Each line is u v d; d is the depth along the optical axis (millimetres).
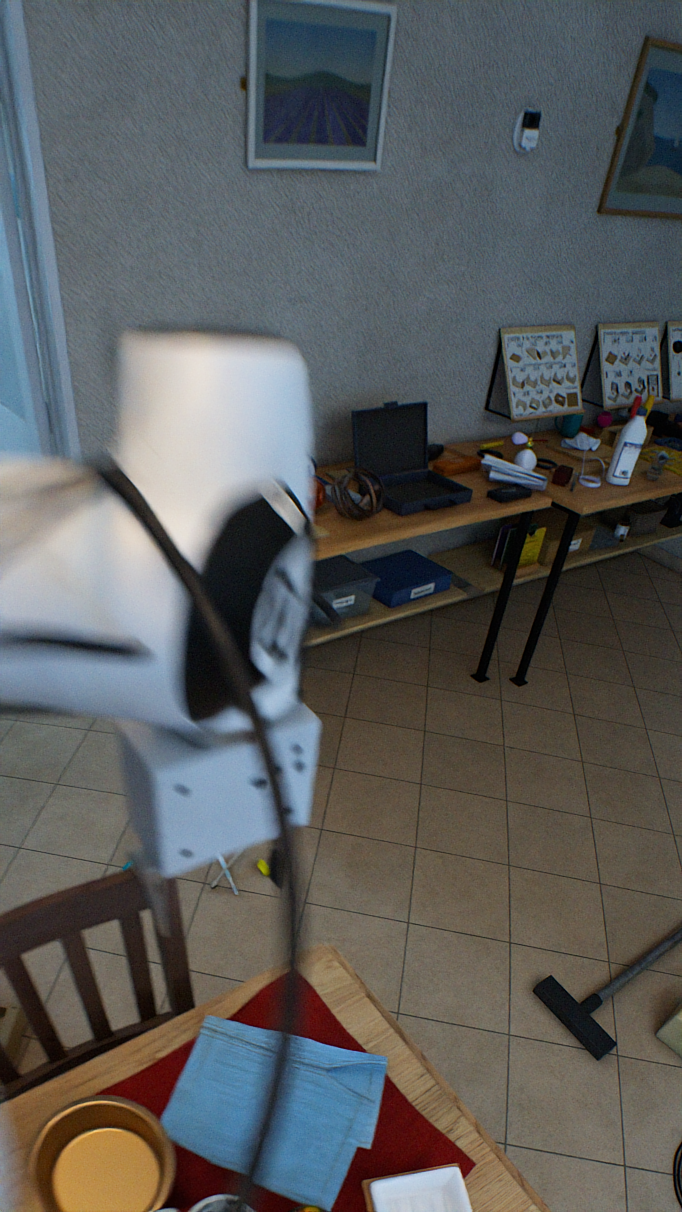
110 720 2600
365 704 2650
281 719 403
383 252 1841
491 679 2772
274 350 230
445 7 1443
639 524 3026
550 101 1722
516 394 2323
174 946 1044
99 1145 862
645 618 3148
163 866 435
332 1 1330
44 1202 761
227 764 395
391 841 2198
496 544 2723
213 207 1557
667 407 2950
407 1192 794
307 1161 845
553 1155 1558
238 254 1668
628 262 2263
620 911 2011
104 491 213
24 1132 874
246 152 1494
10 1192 824
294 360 237
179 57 1301
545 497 2154
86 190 1409
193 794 399
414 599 2591
